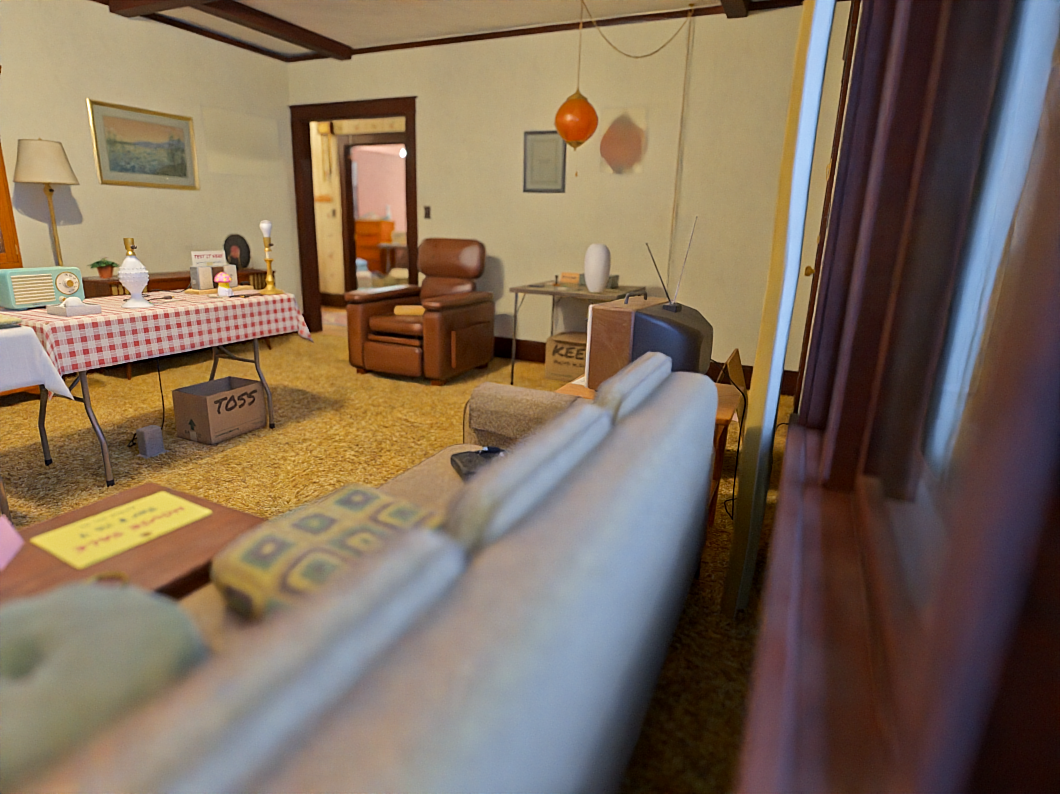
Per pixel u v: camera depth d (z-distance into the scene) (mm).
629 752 1109
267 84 5355
